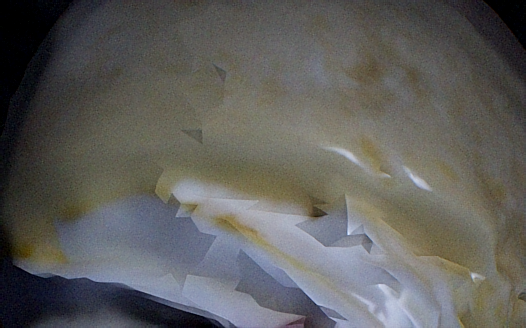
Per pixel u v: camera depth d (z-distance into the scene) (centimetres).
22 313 10.0
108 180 8.9
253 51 8.8
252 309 8.3
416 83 9.1
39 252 9.2
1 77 44.7
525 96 10.7
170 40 9.1
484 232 8.9
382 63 9.1
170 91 8.8
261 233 8.5
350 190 8.5
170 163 8.6
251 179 8.5
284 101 8.5
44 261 9.1
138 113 8.7
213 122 8.4
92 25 9.9
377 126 8.6
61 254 9.1
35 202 9.3
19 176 9.5
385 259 8.5
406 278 8.4
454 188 8.7
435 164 8.7
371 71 9.0
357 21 9.2
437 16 9.8
